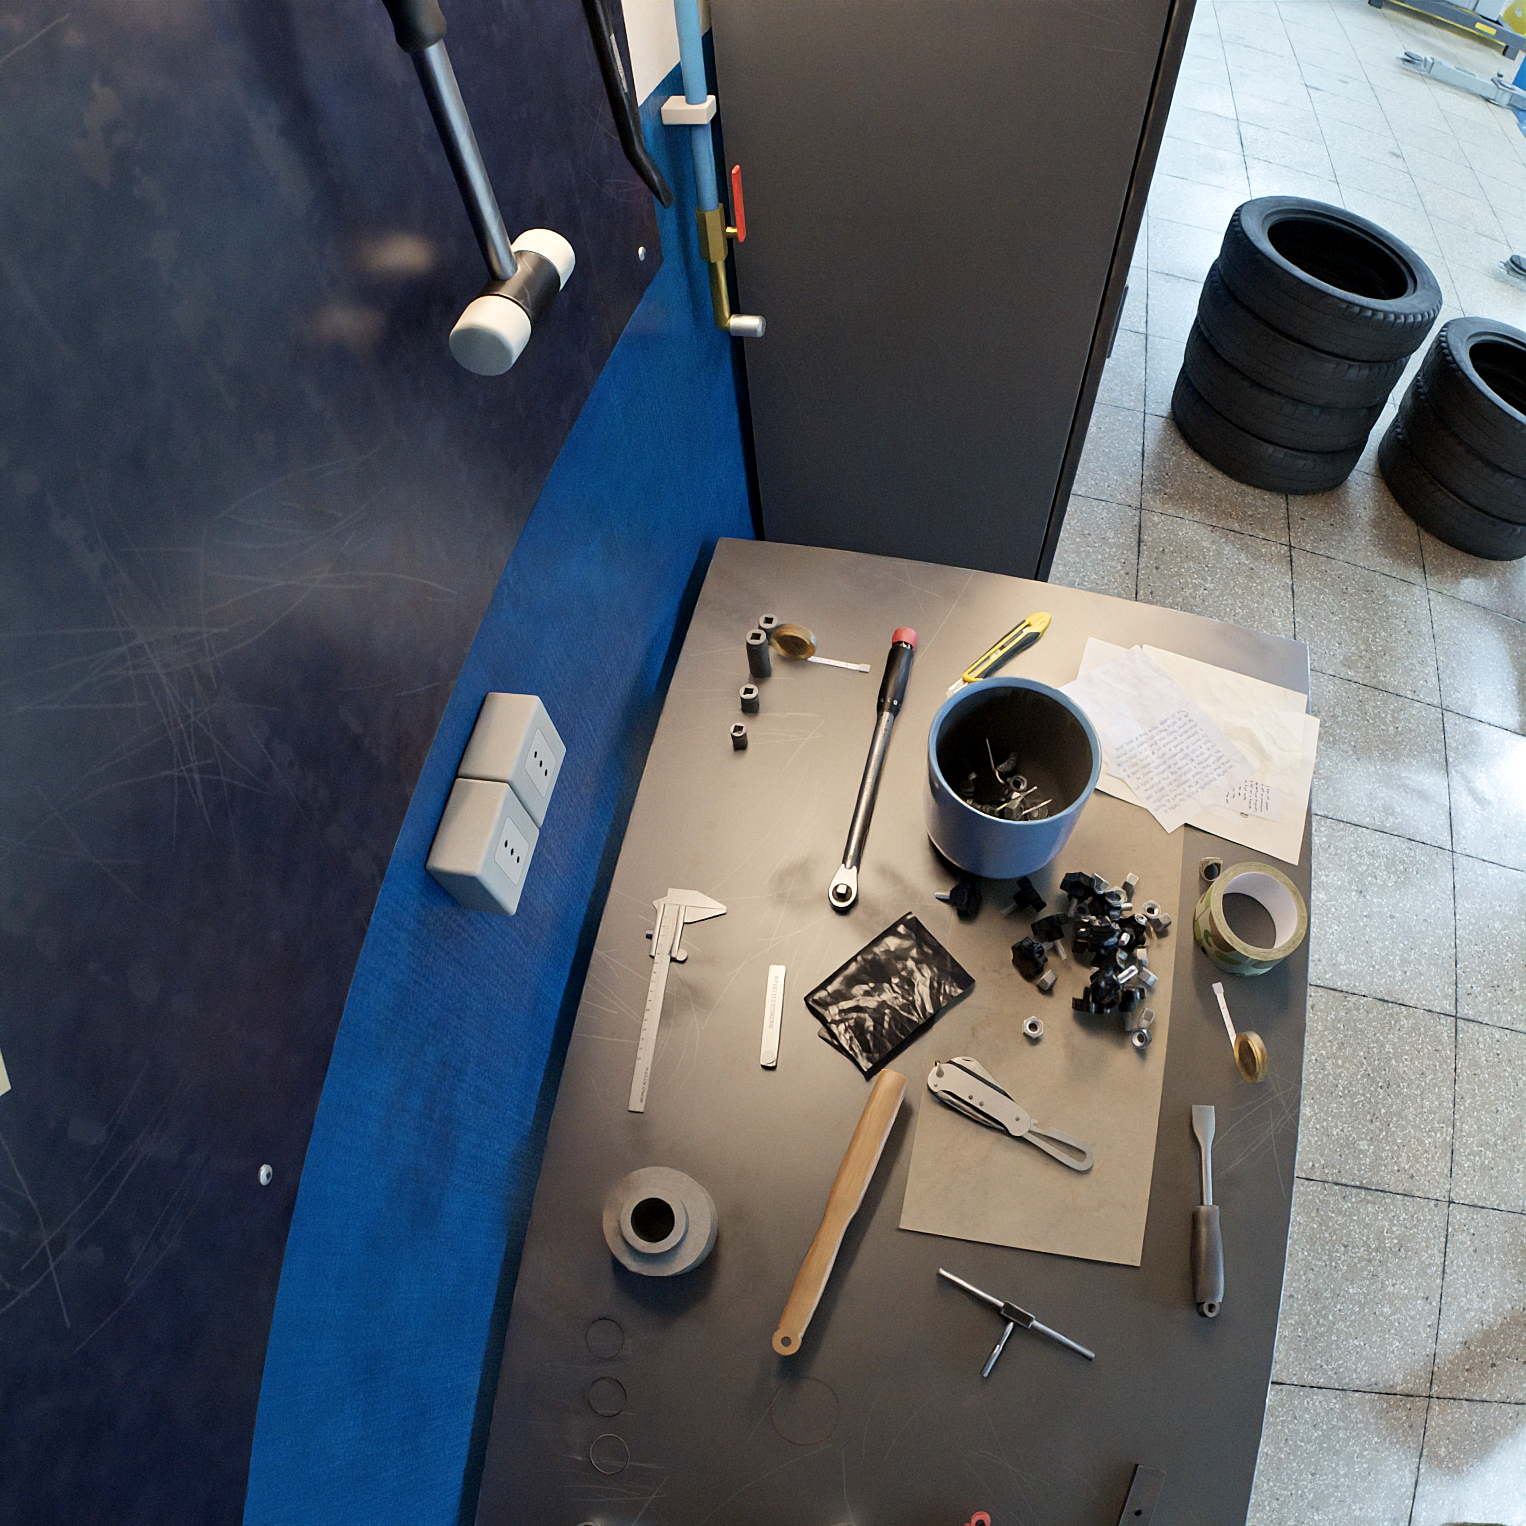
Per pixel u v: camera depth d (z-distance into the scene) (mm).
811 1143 925
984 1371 869
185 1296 401
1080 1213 911
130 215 205
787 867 987
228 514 325
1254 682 1052
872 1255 903
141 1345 368
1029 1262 904
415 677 522
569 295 549
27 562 231
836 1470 858
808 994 945
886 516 1241
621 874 983
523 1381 869
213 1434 427
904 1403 873
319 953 486
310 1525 564
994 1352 873
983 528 1232
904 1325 889
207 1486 421
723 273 783
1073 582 2064
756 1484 853
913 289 863
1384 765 1980
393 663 493
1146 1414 873
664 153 633
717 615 1058
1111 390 2232
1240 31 3046
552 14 372
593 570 791
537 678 736
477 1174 811
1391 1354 1695
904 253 817
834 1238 861
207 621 335
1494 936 1894
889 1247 905
